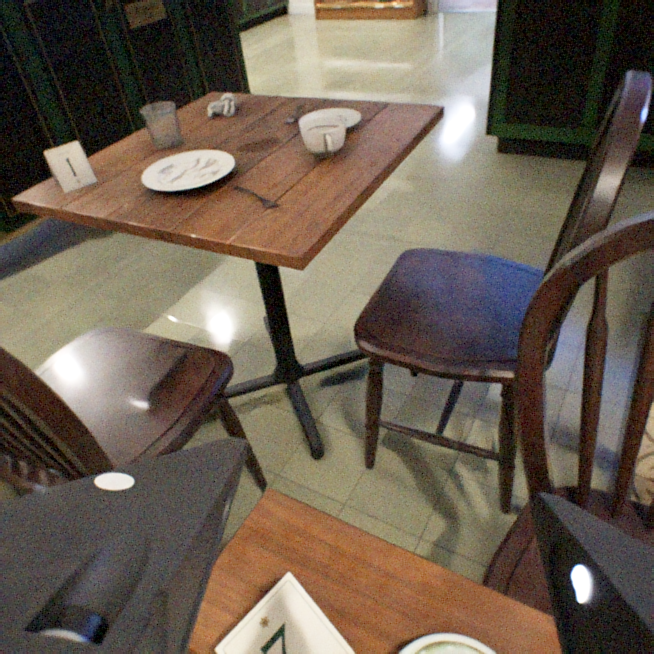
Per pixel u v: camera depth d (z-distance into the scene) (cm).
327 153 110.3
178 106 306.8
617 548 9.1
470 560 120.1
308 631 39.2
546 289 64.4
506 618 41.0
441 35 488.6
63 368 115.6
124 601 6.2
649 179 244.7
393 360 109.2
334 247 228.0
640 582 8.1
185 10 294.5
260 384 162.8
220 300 206.9
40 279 232.7
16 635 5.1
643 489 128.9
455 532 125.5
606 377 157.1
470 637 40.2
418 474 138.6
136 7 267.7
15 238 245.5
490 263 129.1
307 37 538.6
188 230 94.1
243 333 190.1
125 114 277.8
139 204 104.3
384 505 132.8
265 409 161.3
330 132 106.7
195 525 7.5
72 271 235.1
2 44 219.5
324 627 39.7
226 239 90.3
